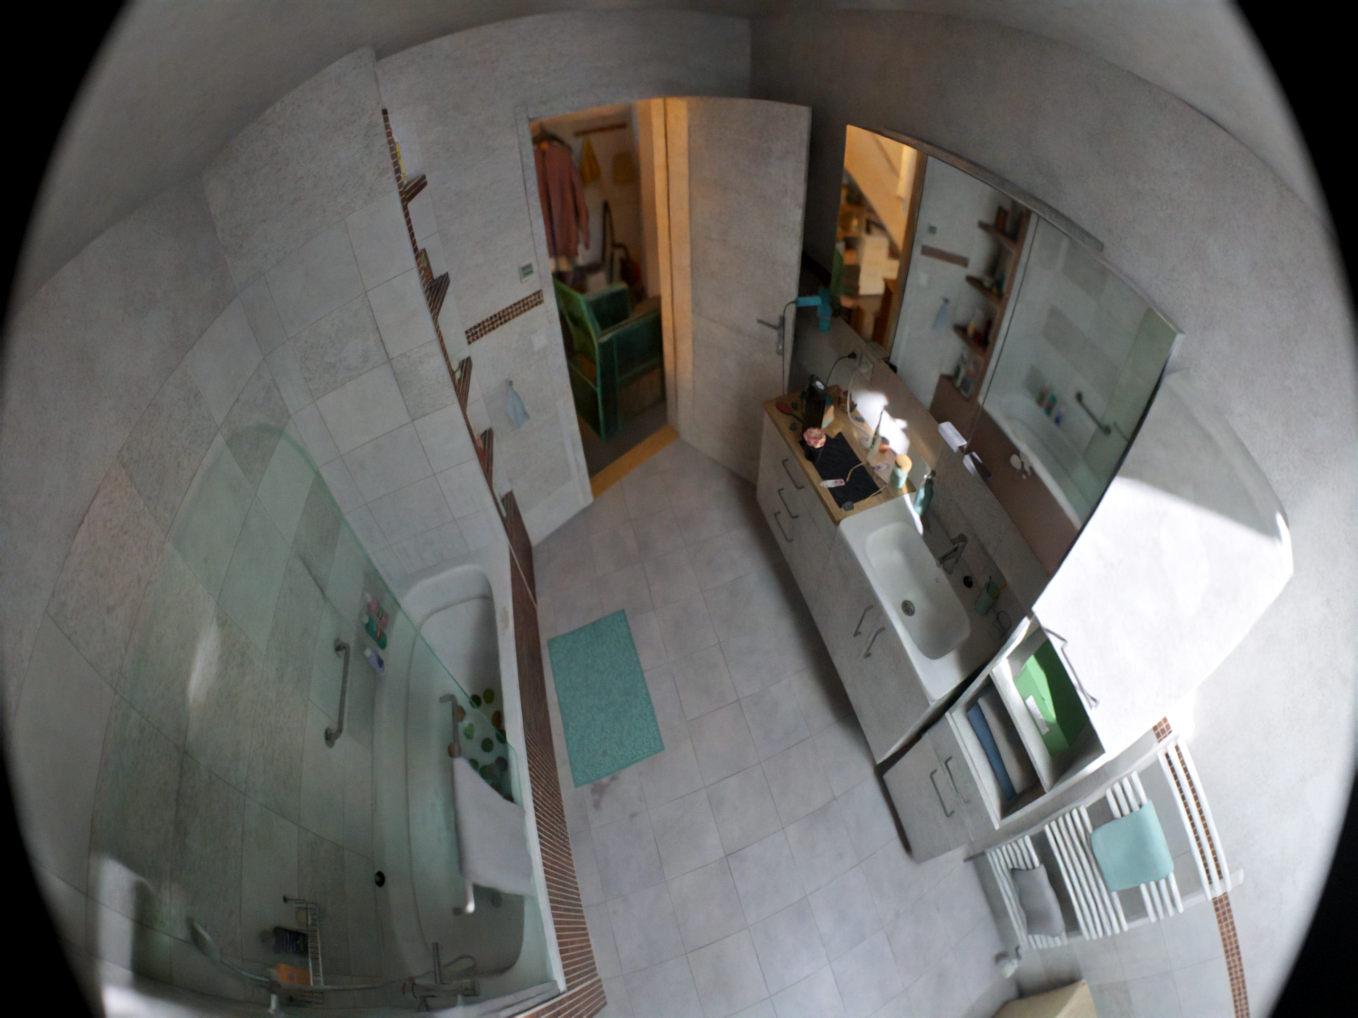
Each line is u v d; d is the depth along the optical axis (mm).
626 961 1486
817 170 1784
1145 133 358
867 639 1599
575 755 2020
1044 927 948
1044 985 960
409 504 1742
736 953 1494
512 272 1810
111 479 333
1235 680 369
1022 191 703
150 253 384
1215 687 438
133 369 393
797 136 1528
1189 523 392
